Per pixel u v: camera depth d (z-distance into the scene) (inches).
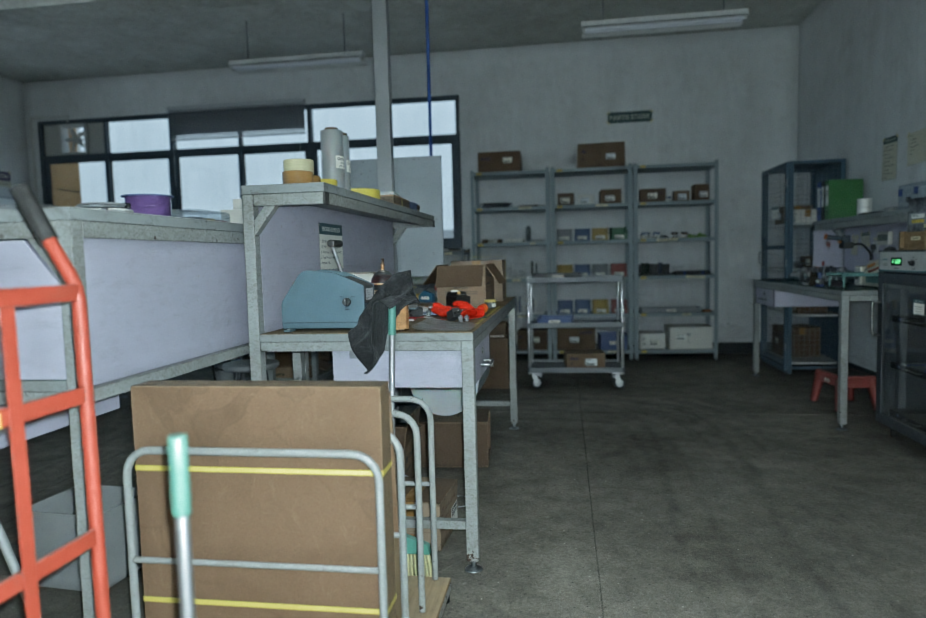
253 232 88.83
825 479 119.68
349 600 60.21
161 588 63.01
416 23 243.65
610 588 82.68
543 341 265.65
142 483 62.44
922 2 168.75
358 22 241.06
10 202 299.40
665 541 95.73
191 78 295.25
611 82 268.56
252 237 88.91
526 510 108.80
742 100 261.68
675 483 119.66
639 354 273.67
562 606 78.74
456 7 229.14
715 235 251.10
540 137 274.49
